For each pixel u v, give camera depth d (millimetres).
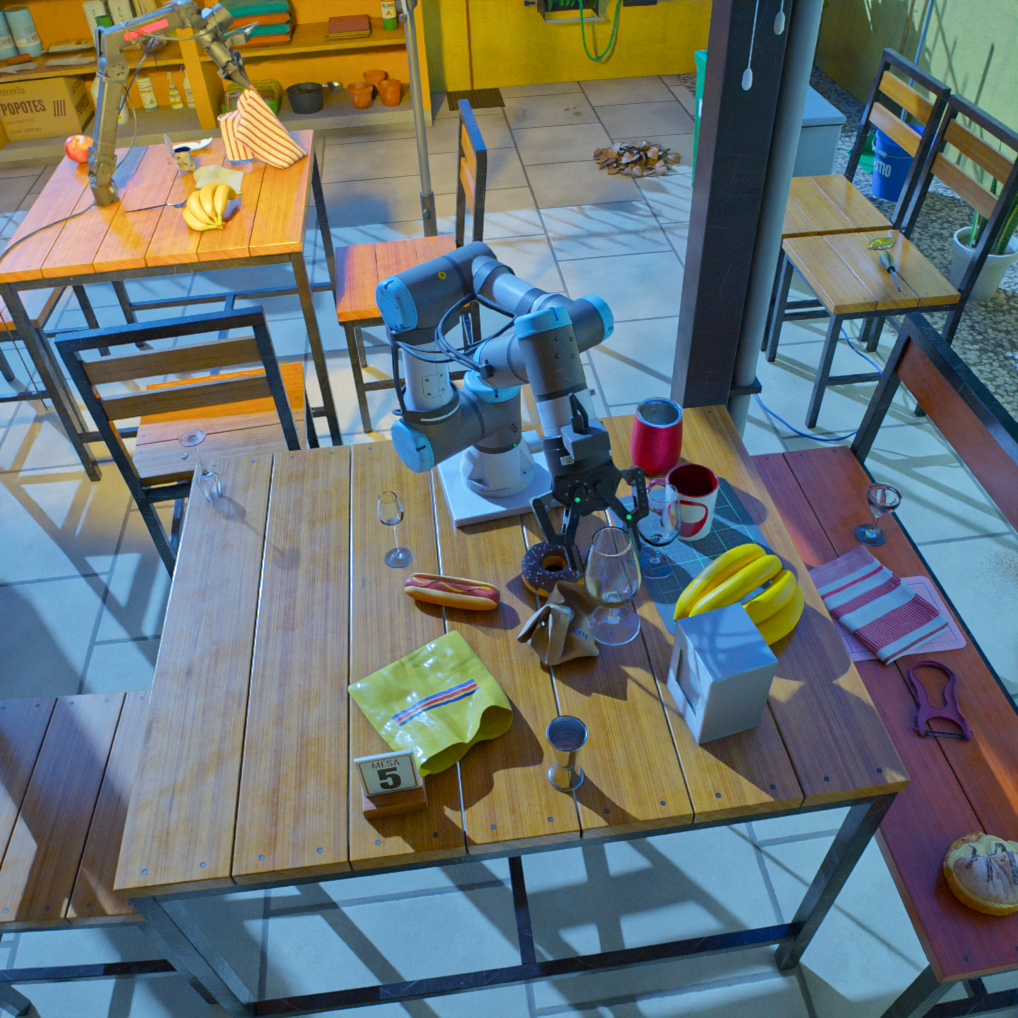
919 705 1469
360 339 2968
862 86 4747
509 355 999
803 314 2876
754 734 1145
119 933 1676
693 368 1961
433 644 1262
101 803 1394
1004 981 1554
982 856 1229
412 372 1240
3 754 1464
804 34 1501
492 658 1250
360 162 4381
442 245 2739
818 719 1157
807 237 2702
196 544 1436
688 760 1121
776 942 1476
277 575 1380
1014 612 2172
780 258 2790
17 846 1343
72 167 2645
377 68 4884
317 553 1412
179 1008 1574
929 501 2472
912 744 1421
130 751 1463
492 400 1350
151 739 1169
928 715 1453
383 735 1150
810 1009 1538
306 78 4871
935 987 1214
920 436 2682
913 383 1741
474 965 1617
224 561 1406
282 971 1618
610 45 4933
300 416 2122
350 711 1193
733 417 2099
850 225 2754
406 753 1023
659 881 1720
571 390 962
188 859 1046
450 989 1430
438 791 1102
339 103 4747
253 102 2467
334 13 4659
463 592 1303
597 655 1247
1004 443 1469
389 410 2868
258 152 2534
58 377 2662
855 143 2954
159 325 1656
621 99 4918
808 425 2714
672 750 1132
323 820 1078
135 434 2564
